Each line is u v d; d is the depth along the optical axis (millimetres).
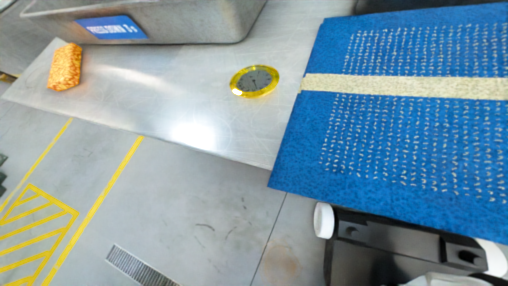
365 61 120
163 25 173
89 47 260
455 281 306
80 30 225
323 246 773
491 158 84
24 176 1522
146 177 1169
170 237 973
